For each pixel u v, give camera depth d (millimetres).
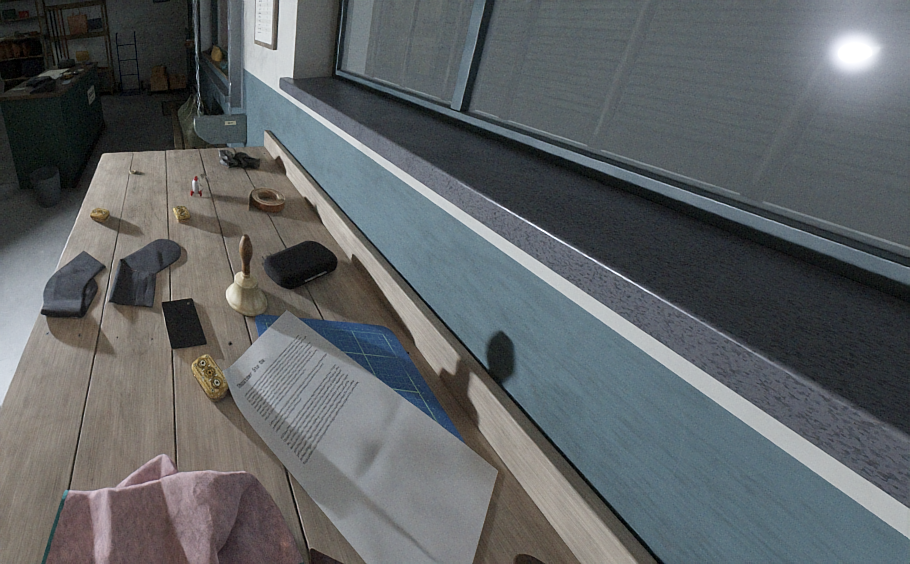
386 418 449
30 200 2678
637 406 292
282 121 1151
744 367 218
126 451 449
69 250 854
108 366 560
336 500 383
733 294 249
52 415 500
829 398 190
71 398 520
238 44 1670
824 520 209
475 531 351
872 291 240
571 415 343
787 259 271
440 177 455
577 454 340
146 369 549
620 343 300
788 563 222
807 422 197
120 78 5884
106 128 4179
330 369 515
